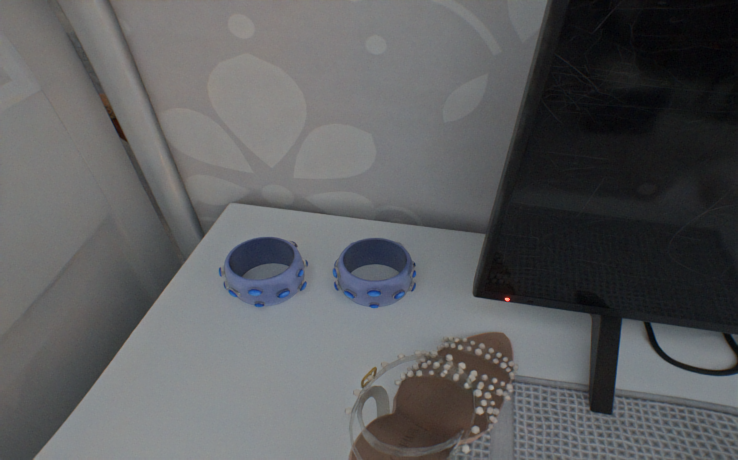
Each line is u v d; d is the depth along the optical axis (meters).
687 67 0.255
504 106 0.486
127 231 0.647
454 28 0.437
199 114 0.568
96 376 0.611
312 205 0.650
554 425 0.405
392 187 0.597
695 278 0.372
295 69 0.499
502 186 0.342
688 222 0.332
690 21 0.239
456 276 0.538
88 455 0.388
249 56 0.497
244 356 0.458
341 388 0.433
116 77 0.528
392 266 0.544
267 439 0.397
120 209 0.627
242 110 0.551
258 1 0.451
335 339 0.473
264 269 0.545
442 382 0.431
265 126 0.562
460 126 0.513
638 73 0.262
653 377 0.443
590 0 0.239
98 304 0.604
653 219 0.336
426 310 0.501
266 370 0.447
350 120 0.533
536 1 0.407
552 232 0.363
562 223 0.355
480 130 0.512
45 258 0.504
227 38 0.486
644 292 0.395
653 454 0.388
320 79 0.502
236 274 0.519
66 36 0.510
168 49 0.509
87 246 0.585
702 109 0.271
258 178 0.630
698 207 0.321
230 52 0.498
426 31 0.444
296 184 0.625
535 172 0.325
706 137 0.283
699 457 0.388
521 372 0.447
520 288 0.421
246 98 0.538
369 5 0.435
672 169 0.303
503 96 0.478
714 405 0.421
